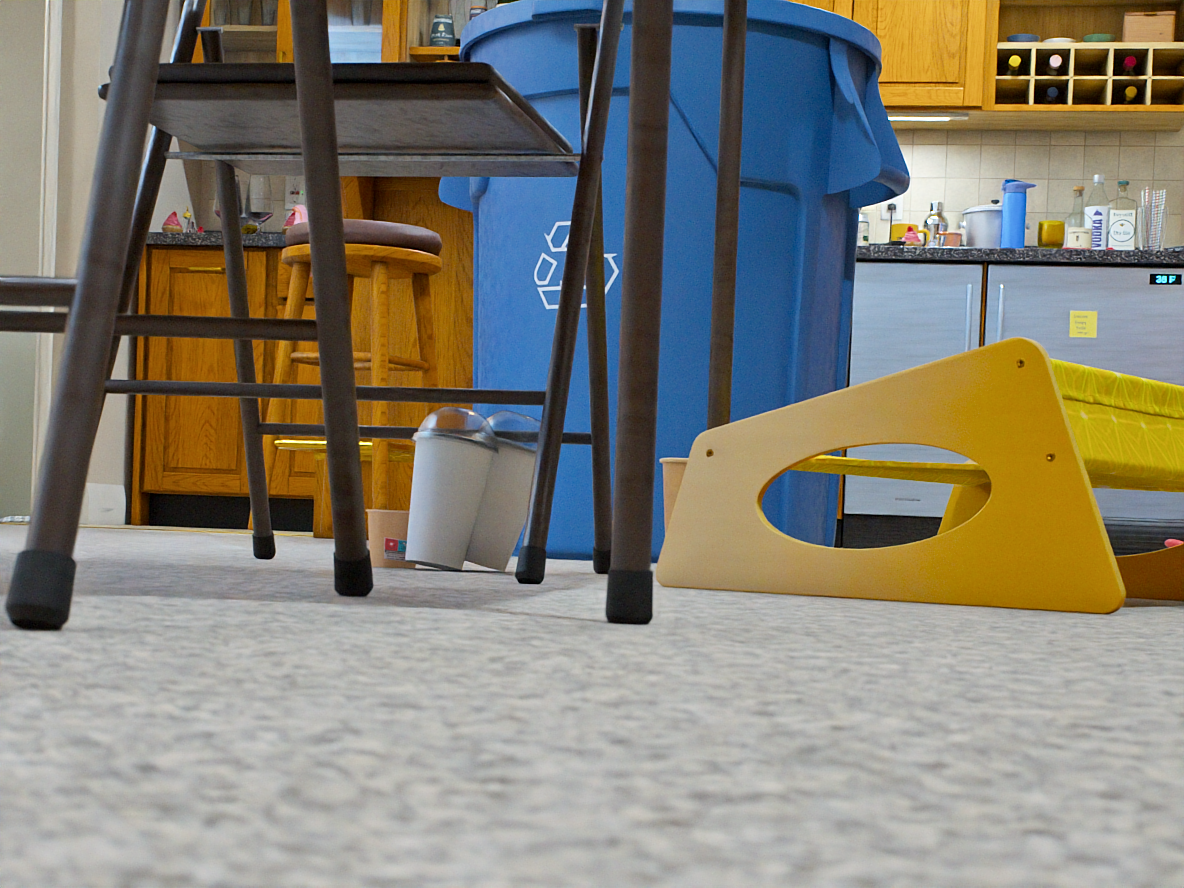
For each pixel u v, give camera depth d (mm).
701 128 2868
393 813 345
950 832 349
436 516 2000
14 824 319
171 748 428
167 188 6271
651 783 399
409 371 4458
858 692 653
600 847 317
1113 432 1628
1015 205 5861
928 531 5675
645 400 1048
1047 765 461
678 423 2904
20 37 7706
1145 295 5562
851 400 1638
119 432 5956
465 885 280
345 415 1221
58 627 816
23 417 6657
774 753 462
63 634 794
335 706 535
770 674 720
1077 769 455
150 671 629
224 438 5945
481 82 1676
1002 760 467
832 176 2980
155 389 1830
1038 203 6180
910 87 5926
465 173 2020
